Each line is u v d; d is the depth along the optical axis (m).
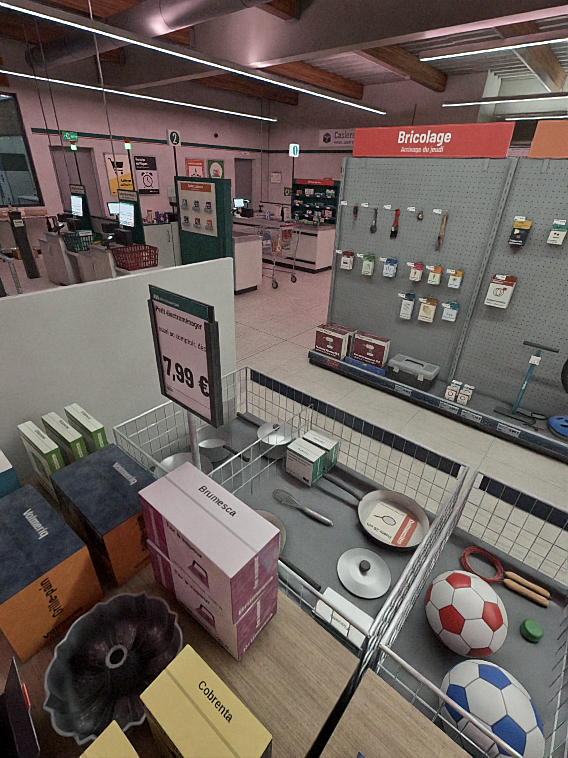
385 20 4.190
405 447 1.520
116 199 8.968
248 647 0.850
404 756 0.705
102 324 1.390
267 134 11.783
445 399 3.084
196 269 1.632
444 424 3.028
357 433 2.884
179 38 5.768
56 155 7.888
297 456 1.635
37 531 0.868
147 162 9.217
